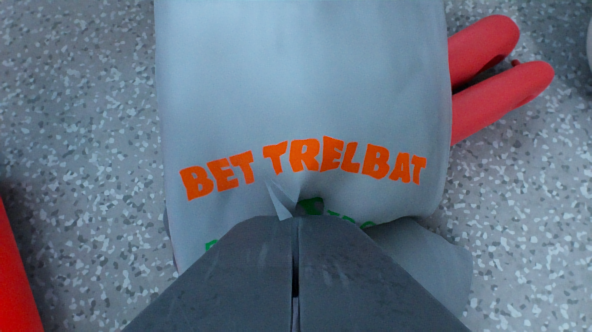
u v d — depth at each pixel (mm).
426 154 131
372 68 126
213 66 120
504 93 183
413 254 136
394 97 126
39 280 190
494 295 187
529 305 186
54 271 192
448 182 203
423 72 138
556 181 202
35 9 234
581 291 187
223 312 75
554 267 190
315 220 110
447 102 150
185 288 82
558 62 222
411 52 136
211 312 75
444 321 73
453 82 194
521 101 203
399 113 125
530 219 197
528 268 190
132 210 200
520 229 196
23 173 206
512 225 196
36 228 198
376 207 120
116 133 212
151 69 223
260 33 121
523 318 184
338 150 113
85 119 214
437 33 152
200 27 124
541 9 232
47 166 207
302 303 77
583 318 184
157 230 197
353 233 104
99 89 219
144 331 71
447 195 201
